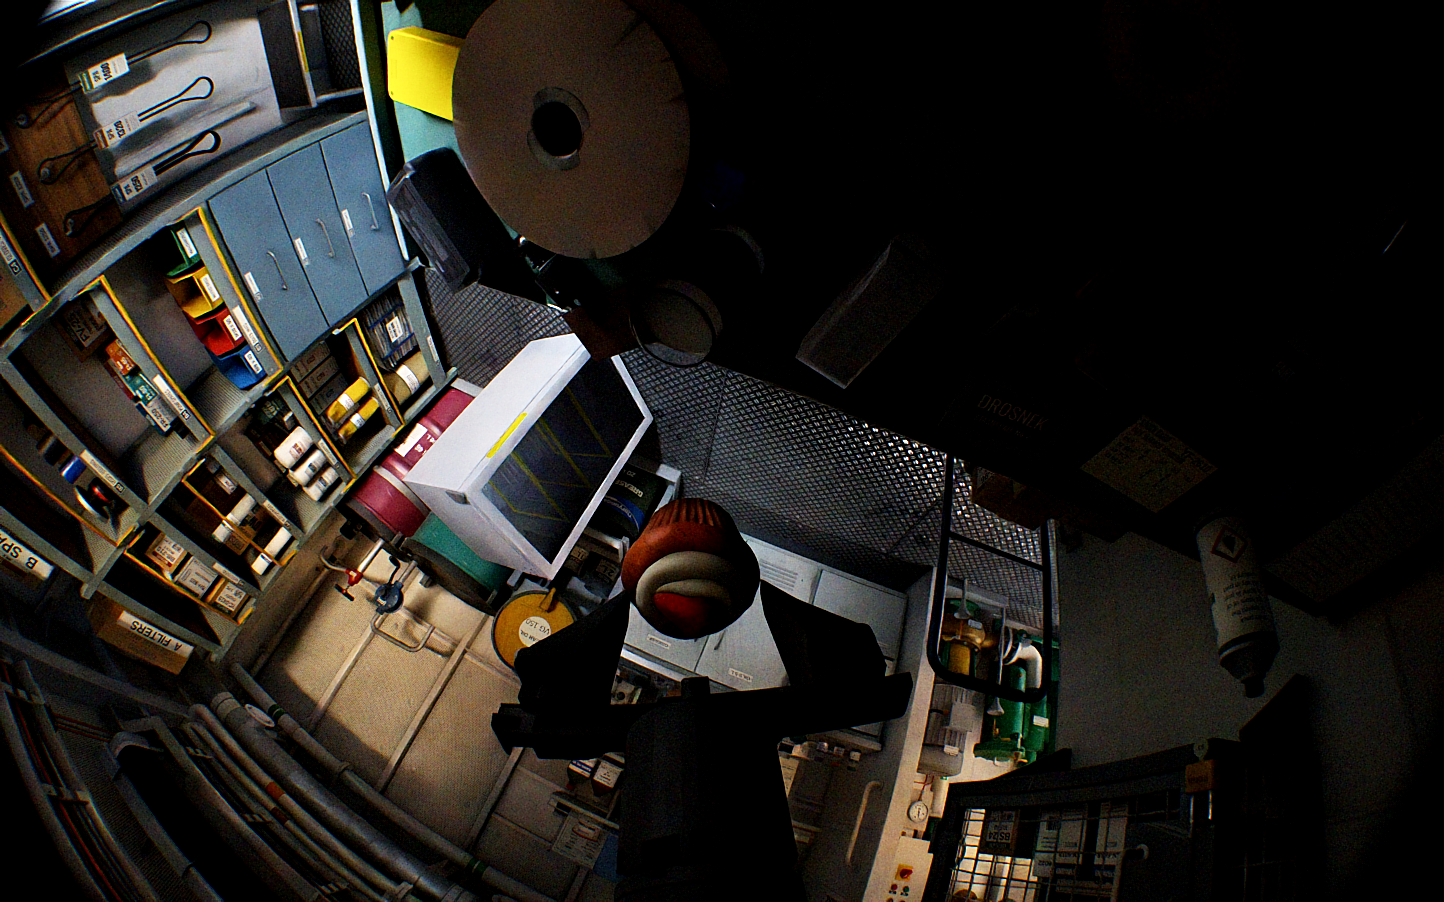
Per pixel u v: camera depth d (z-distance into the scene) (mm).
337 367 1878
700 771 123
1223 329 226
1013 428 391
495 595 2009
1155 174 216
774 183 336
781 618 211
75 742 422
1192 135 186
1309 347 164
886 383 432
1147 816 390
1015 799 574
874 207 322
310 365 1719
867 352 352
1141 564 861
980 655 2647
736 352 472
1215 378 281
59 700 463
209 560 1190
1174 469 354
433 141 399
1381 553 252
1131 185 229
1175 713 583
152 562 1061
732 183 283
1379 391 126
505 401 1631
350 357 1794
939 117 258
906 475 1804
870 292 316
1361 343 139
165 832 414
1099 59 176
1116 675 791
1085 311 305
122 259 809
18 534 441
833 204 332
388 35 315
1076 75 201
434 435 2335
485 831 1680
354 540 2497
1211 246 223
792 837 115
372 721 1878
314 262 1340
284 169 1061
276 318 1265
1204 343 259
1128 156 218
